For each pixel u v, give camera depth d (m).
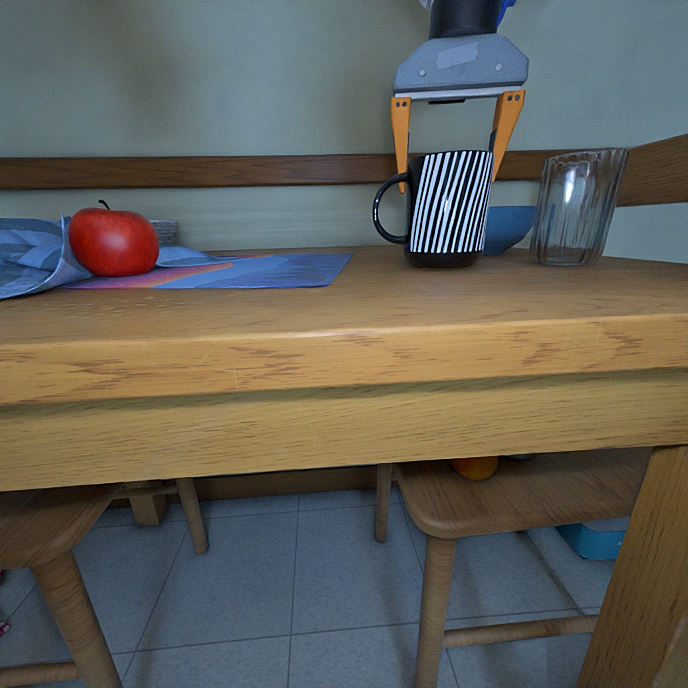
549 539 0.857
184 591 0.759
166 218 0.751
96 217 0.297
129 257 0.314
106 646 0.471
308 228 0.779
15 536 0.383
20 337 0.151
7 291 0.267
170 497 0.990
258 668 0.624
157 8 0.633
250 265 0.408
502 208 0.422
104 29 0.638
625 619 0.322
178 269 0.386
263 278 0.297
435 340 0.154
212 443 0.210
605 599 0.344
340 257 0.481
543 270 0.308
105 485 0.454
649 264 0.324
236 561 0.822
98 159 0.692
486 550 0.832
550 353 0.160
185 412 0.201
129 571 0.808
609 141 0.762
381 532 0.847
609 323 0.157
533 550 0.829
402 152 0.339
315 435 0.213
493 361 0.159
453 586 0.752
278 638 0.667
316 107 0.701
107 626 0.698
